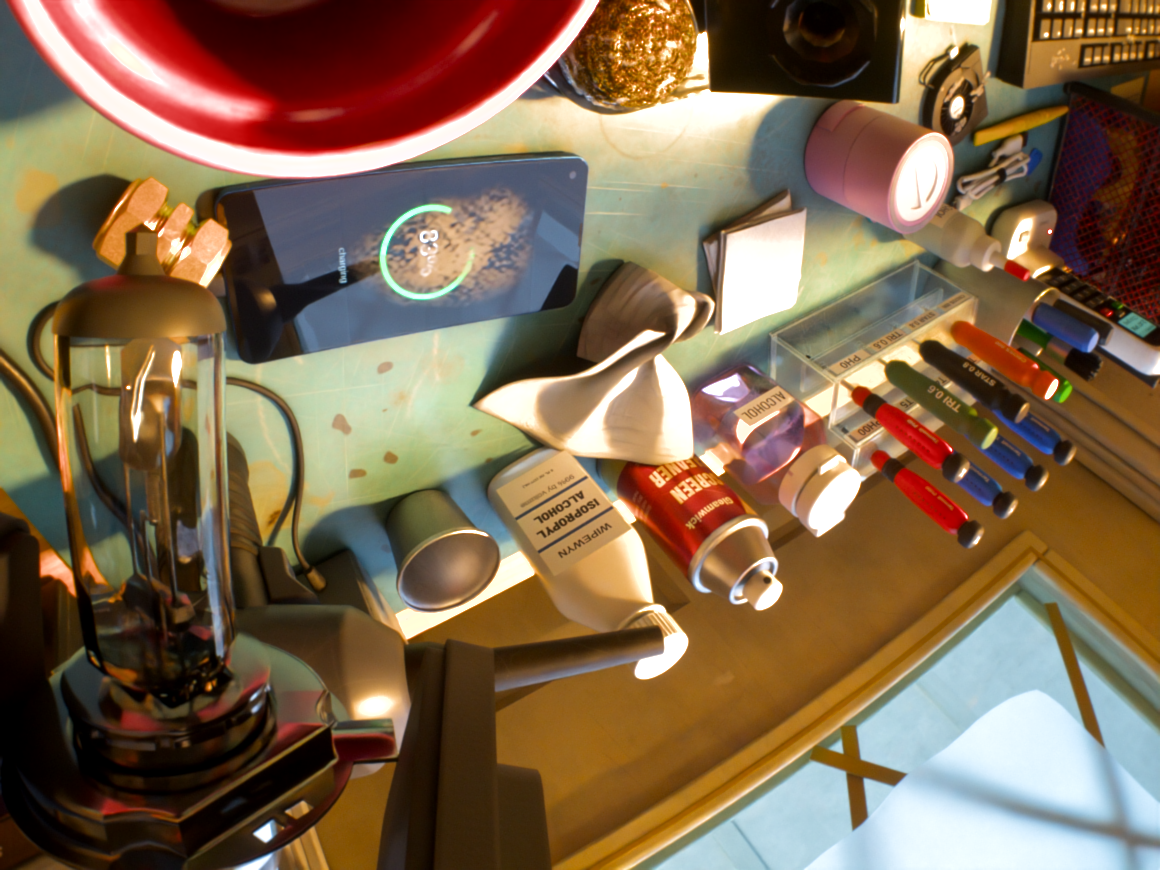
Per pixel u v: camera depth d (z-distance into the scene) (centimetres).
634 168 33.0
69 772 5.7
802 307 45.4
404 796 5.9
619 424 40.4
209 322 6.0
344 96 16.6
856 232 43.9
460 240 29.6
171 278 6.0
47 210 21.0
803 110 35.9
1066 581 60.5
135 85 13.0
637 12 22.3
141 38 13.7
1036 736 51.5
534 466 39.3
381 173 26.3
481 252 30.4
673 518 38.2
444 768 5.5
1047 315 43.8
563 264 33.0
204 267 22.0
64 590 28.8
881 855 47.3
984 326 47.5
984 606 60.8
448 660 7.0
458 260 30.1
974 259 41.7
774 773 53.6
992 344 42.8
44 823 5.4
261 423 30.8
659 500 39.1
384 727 8.1
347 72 17.6
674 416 38.5
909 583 65.3
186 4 18.2
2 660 6.0
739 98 33.5
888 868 46.5
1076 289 50.3
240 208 24.3
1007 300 45.9
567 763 57.5
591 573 34.2
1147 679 54.1
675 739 57.8
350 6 20.5
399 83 17.0
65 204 21.3
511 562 45.8
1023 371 41.0
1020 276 39.6
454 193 28.3
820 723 55.4
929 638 59.2
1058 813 46.7
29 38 9.7
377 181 26.4
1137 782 46.4
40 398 24.0
